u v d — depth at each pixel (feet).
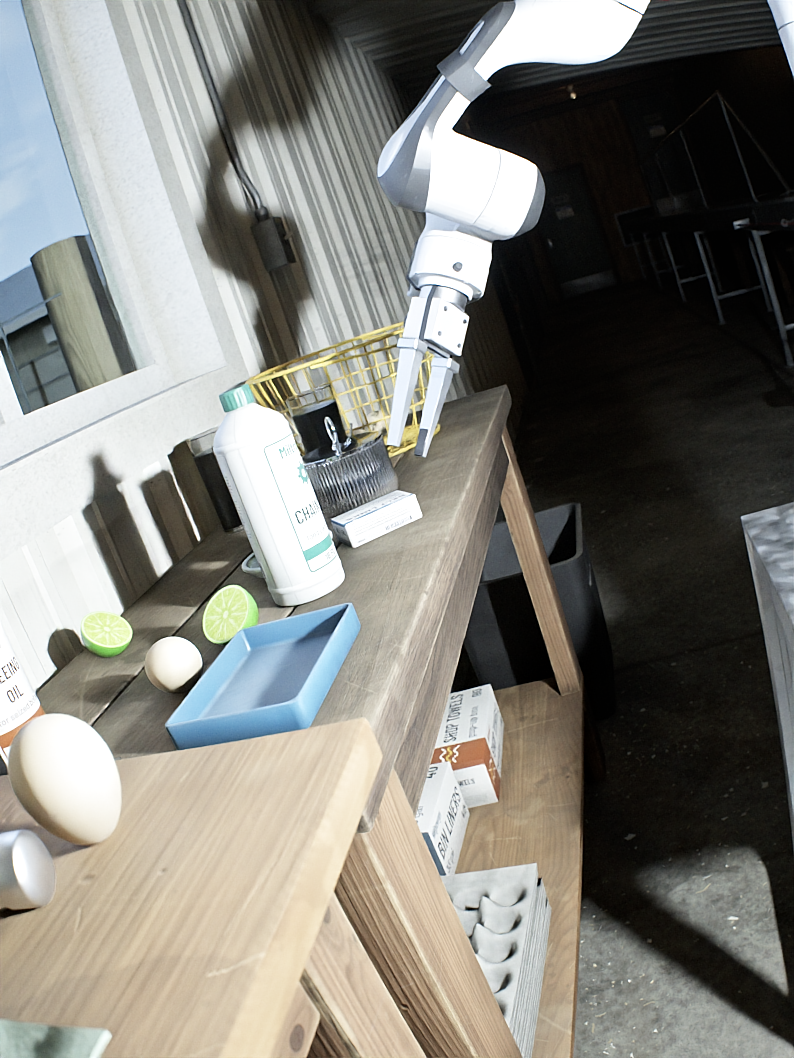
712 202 41.593
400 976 1.736
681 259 42.973
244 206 5.434
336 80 9.618
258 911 0.805
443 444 3.993
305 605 2.451
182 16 5.067
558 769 4.545
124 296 4.351
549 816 4.168
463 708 4.964
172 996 0.702
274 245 5.443
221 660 2.061
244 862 0.901
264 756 1.138
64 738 0.970
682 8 12.480
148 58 4.466
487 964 2.846
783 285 20.488
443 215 2.916
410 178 2.745
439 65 2.637
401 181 2.766
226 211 5.231
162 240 4.367
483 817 4.355
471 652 6.166
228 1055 0.620
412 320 3.160
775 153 26.436
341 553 2.837
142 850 0.984
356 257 8.138
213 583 3.022
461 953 1.932
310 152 7.375
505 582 5.918
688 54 16.583
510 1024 2.544
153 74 4.496
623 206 42.619
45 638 2.728
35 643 2.671
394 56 12.744
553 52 2.485
